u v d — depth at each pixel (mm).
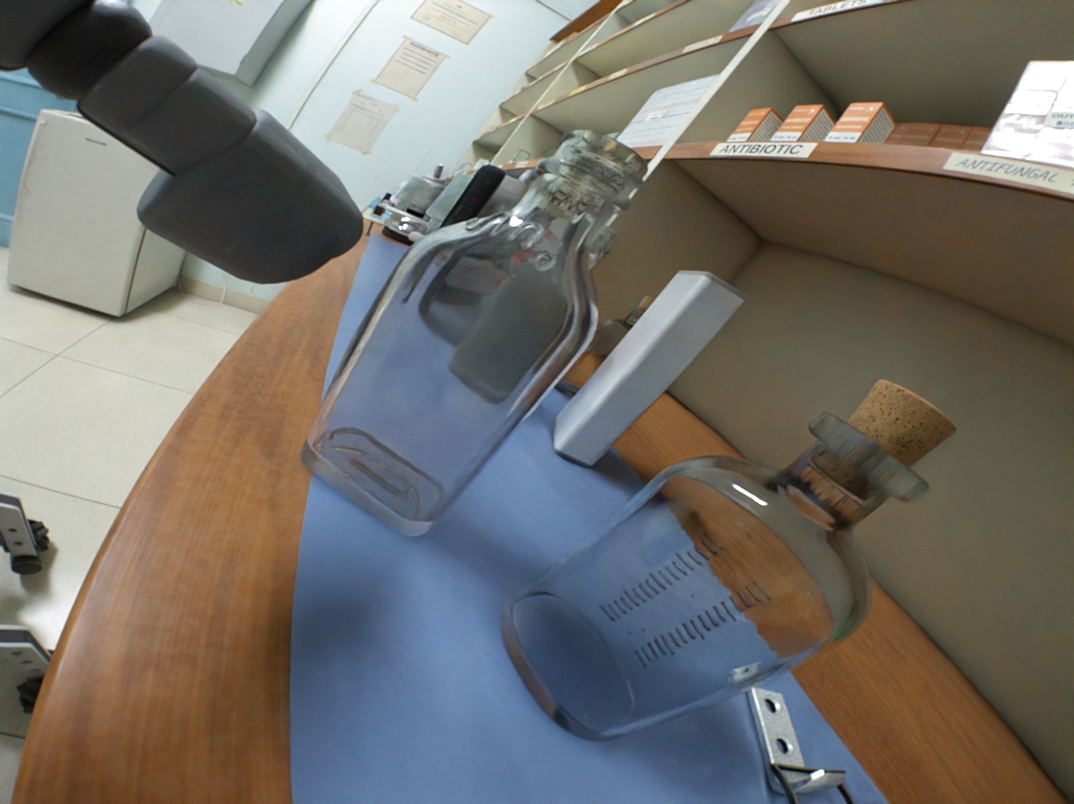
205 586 60
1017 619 149
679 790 54
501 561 105
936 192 161
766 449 381
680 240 436
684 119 354
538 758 56
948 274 231
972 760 79
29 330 961
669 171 378
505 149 1023
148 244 1218
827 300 369
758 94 330
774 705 87
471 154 1697
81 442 805
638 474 211
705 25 506
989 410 217
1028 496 176
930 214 185
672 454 274
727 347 465
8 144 920
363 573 82
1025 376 197
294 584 71
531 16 1317
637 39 654
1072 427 160
